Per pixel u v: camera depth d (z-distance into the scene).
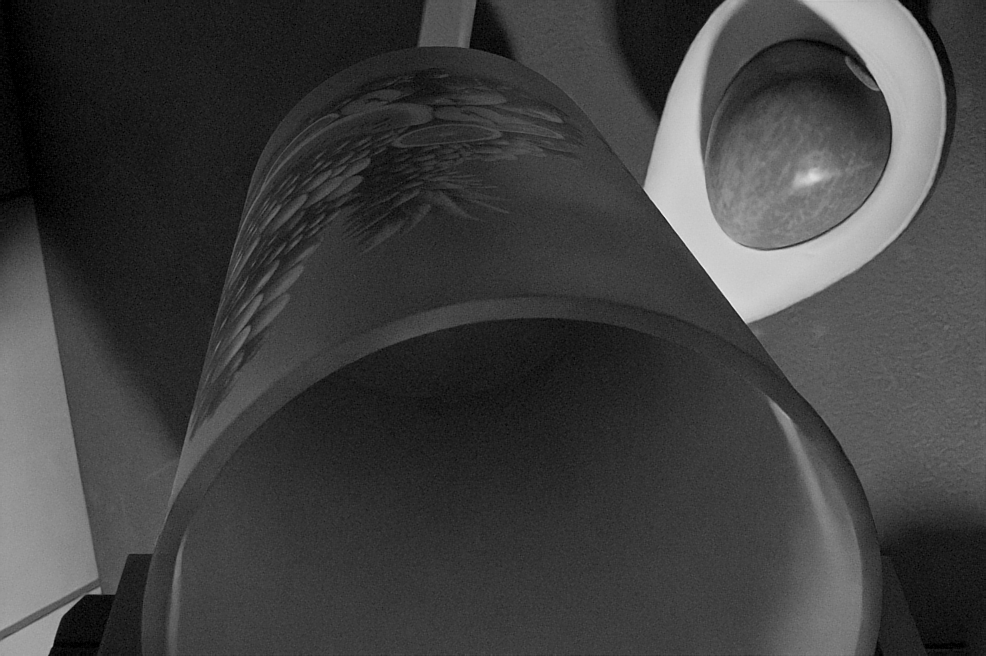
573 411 0.303
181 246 0.628
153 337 0.645
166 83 0.613
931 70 0.442
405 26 0.562
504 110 0.259
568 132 0.260
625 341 0.300
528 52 0.543
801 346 0.524
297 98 0.589
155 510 0.666
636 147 0.534
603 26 0.529
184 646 0.206
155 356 0.647
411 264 0.196
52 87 0.639
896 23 0.443
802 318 0.522
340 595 0.260
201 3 0.598
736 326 0.201
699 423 0.262
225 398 0.195
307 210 0.234
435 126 0.249
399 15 0.562
